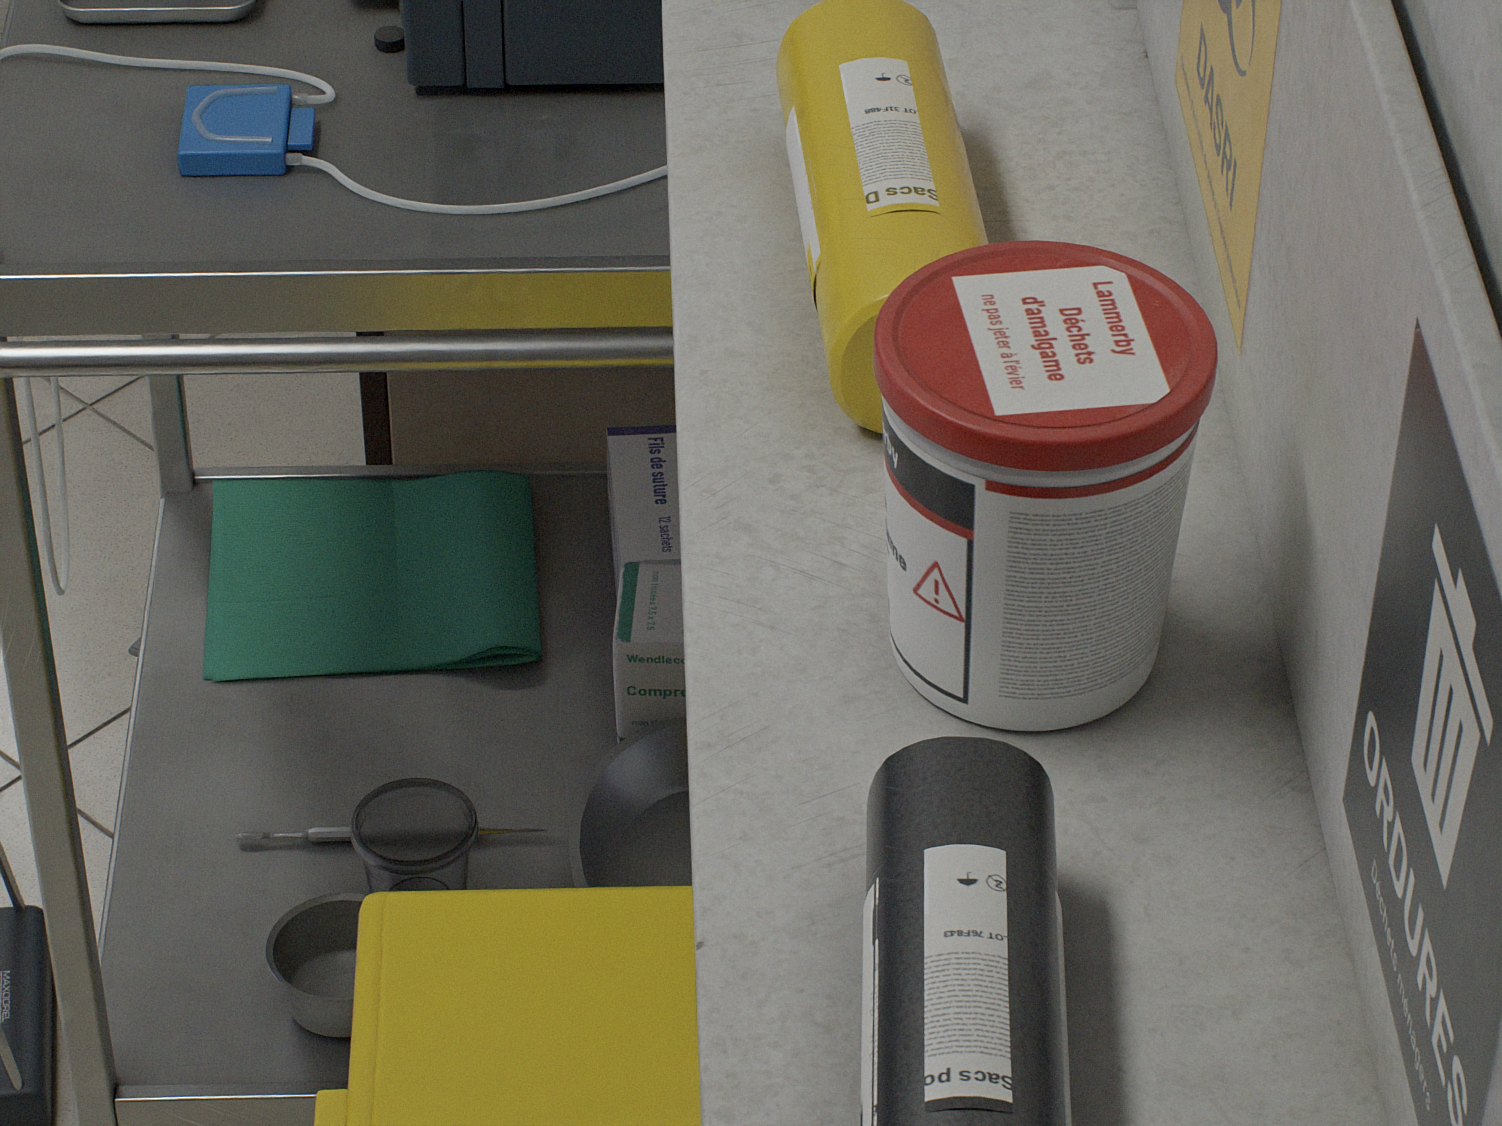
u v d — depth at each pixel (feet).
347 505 7.881
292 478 7.991
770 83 4.574
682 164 4.433
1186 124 4.306
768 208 4.362
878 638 3.765
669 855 7.105
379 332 8.127
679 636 7.154
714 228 4.329
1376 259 3.244
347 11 6.056
